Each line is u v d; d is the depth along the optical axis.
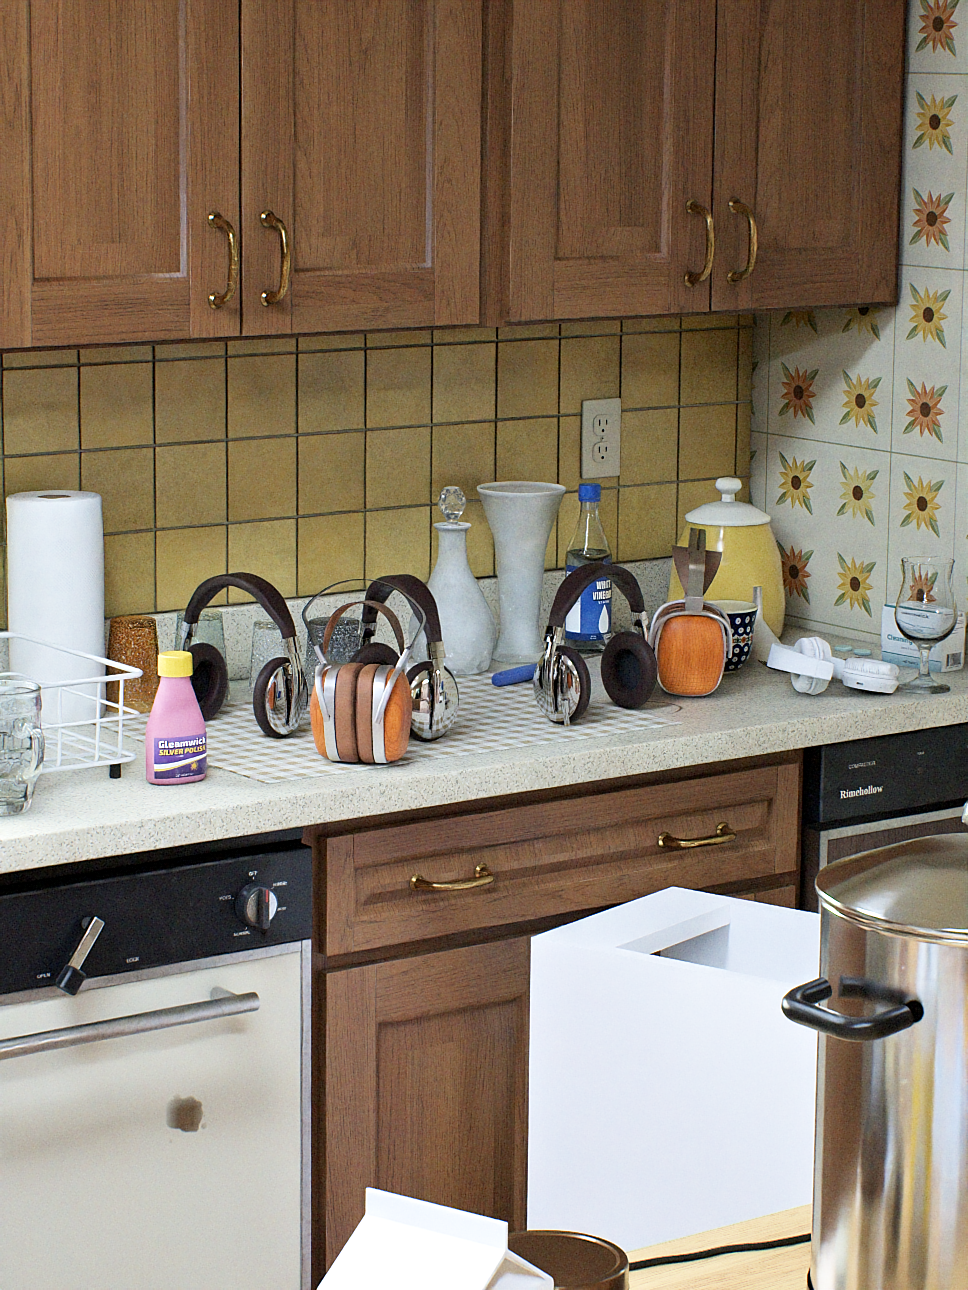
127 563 4.354
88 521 4.150
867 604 4.798
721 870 4.256
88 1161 3.739
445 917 4.001
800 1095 3.744
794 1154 3.760
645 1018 3.858
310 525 4.517
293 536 4.503
